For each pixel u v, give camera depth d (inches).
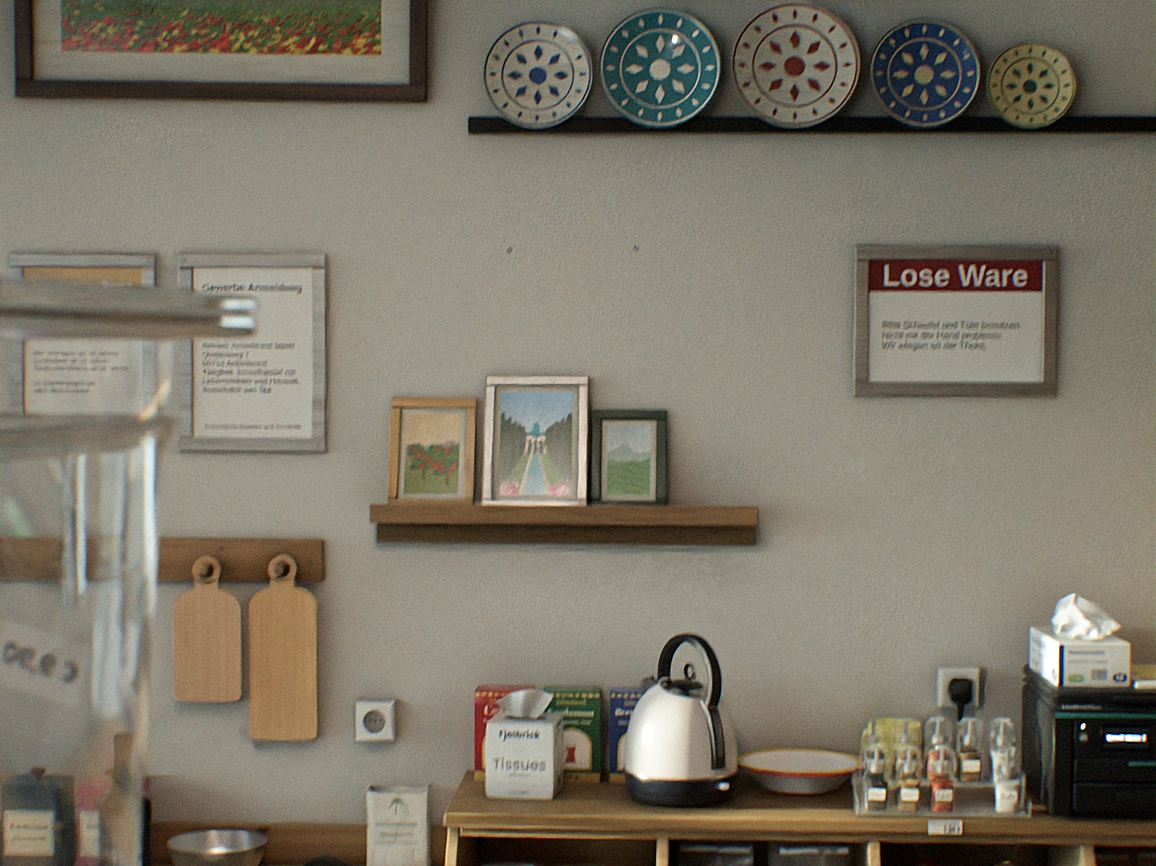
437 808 150.84
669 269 148.55
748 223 148.17
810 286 148.15
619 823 136.00
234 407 150.17
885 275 147.71
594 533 148.99
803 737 149.45
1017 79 146.14
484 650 150.23
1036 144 147.05
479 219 149.02
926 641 148.78
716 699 137.95
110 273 150.19
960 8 146.91
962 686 146.18
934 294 147.61
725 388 148.71
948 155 147.35
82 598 151.40
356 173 149.28
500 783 141.00
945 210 147.52
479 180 148.91
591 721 146.25
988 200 147.35
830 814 136.55
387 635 150.51
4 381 151.03
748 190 148.08
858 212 147.79
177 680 149.13
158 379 150.52
